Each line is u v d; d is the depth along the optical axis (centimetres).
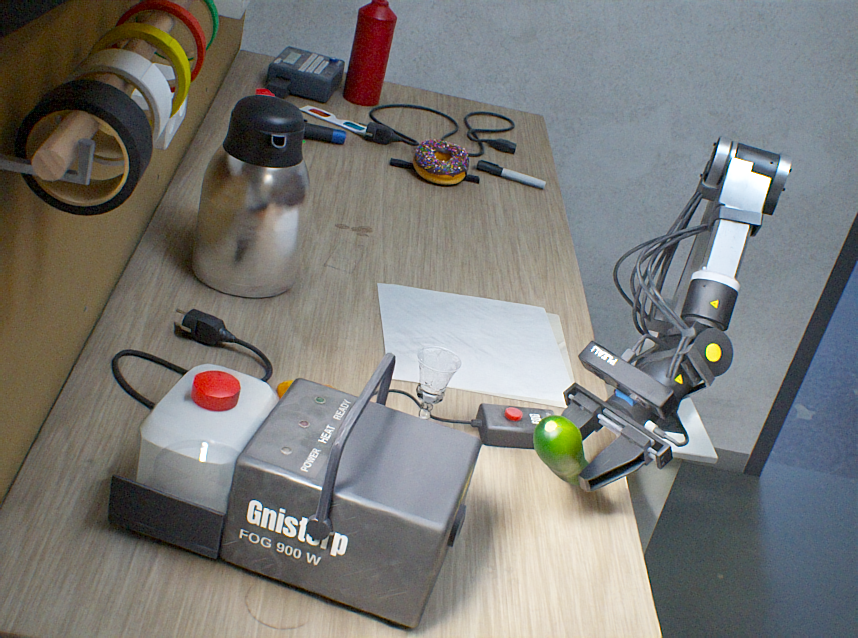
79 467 124.6
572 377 163.9
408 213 200.1
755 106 268.2
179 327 152.9
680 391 136.1
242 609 112.1
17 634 103.7
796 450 335.0
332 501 108.3
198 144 205.8
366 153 219.5
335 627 112.7
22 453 122.4
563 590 124.7
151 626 107.7
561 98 267.9
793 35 260.0
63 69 107.6
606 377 133.2
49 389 129.4
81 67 100.3
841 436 347.8
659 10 257.7
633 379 130.6
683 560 279.3
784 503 310.1
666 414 129.2
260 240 158.7
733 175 142.8
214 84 223.1
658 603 263.7
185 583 113.4
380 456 114.2
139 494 113.9
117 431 131.3
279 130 154.1
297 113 156.6
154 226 175.7
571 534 133.3
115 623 107.1
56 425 129.9
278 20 260.0
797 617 270.3
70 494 120.7
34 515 116.9
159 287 160.6
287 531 111.3
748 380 304.4
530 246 199.4
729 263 140.7
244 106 154.7
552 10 258.1
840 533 303.7
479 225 202.3
